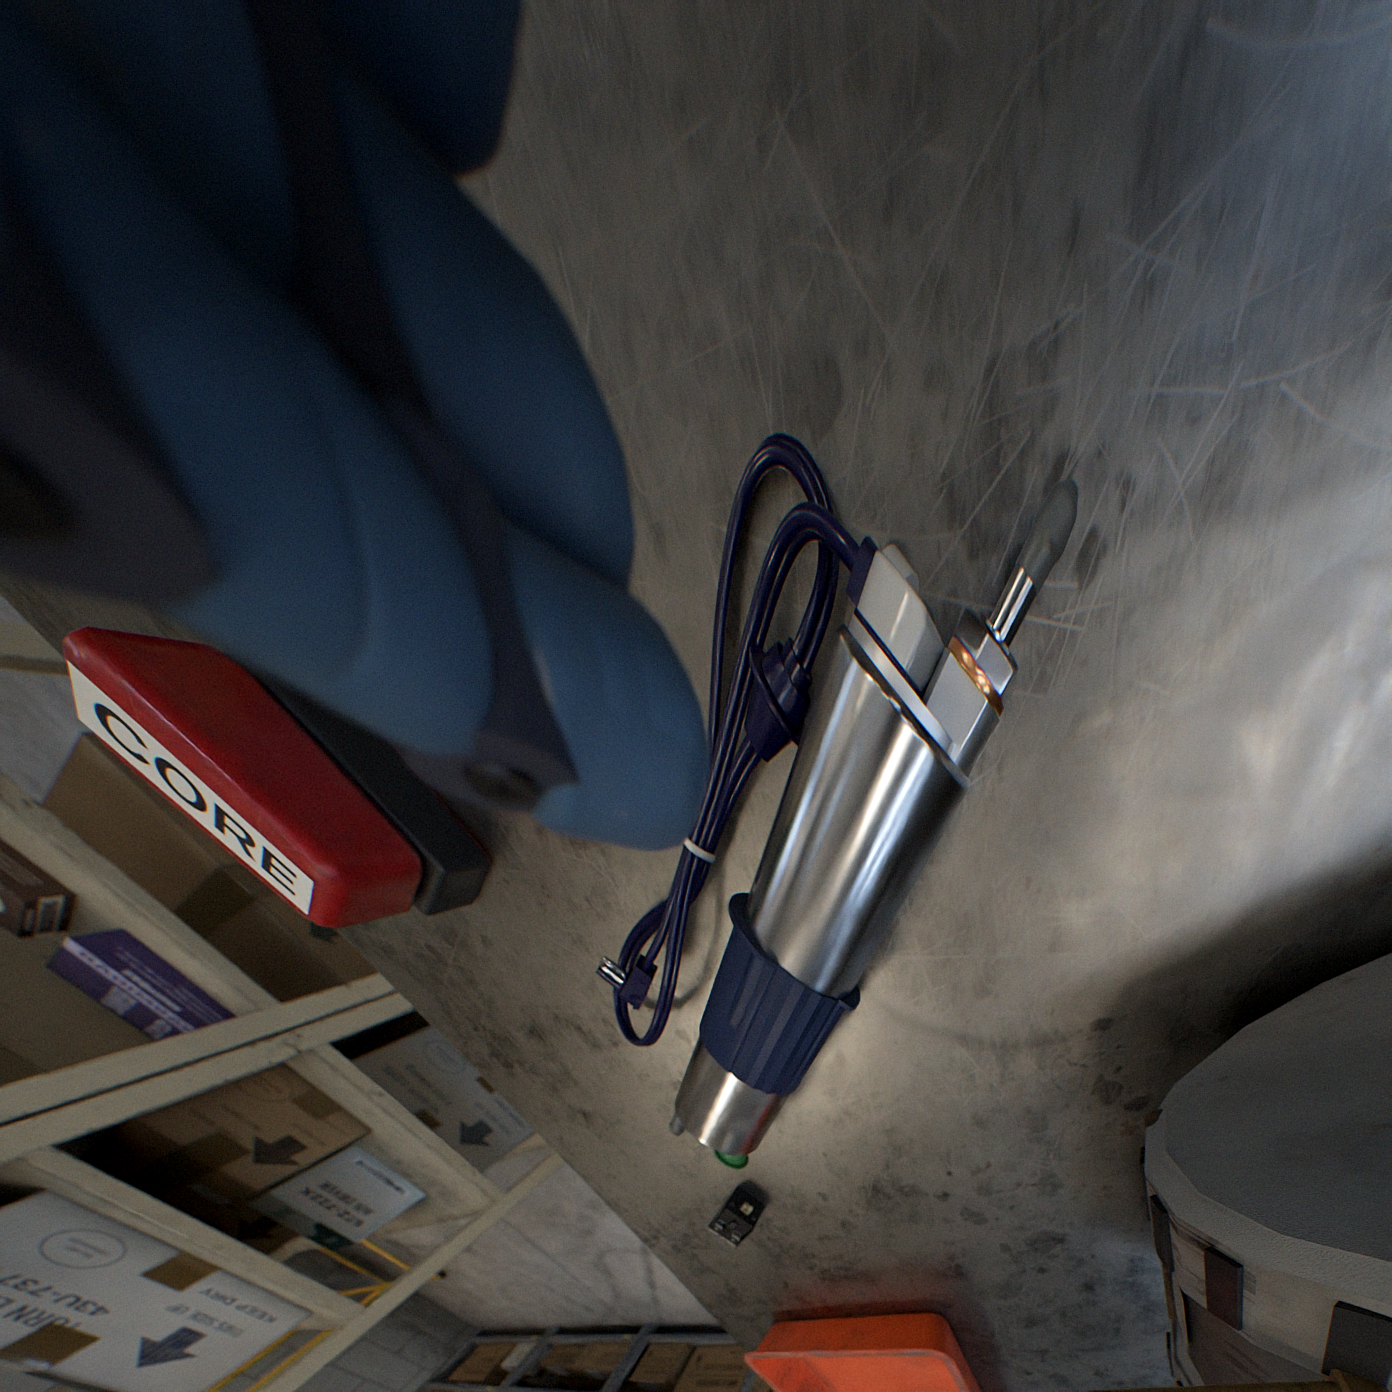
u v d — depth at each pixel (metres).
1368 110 0.099
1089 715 0.146
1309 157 0.102
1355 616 0.128
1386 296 0.107
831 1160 0.295
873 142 0.109
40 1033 0.938
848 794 0.133
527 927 0.239
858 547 0.125
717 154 0.114
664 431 0.136
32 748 1.249
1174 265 0.109
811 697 0.158
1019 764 0.156
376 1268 3.288
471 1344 3.724
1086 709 0.146
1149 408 0.118
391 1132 1.140
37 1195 0.807
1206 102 0.101
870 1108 0.260
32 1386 2.334
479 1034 0.299
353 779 0.188
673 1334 2.662
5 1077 1.061
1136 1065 0.209
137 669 0.151
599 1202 2.013
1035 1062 0.219
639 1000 0.212
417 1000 0.293
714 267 0.121
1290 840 0.154
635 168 0.117
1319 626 0.130
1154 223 0.107
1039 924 0.182
